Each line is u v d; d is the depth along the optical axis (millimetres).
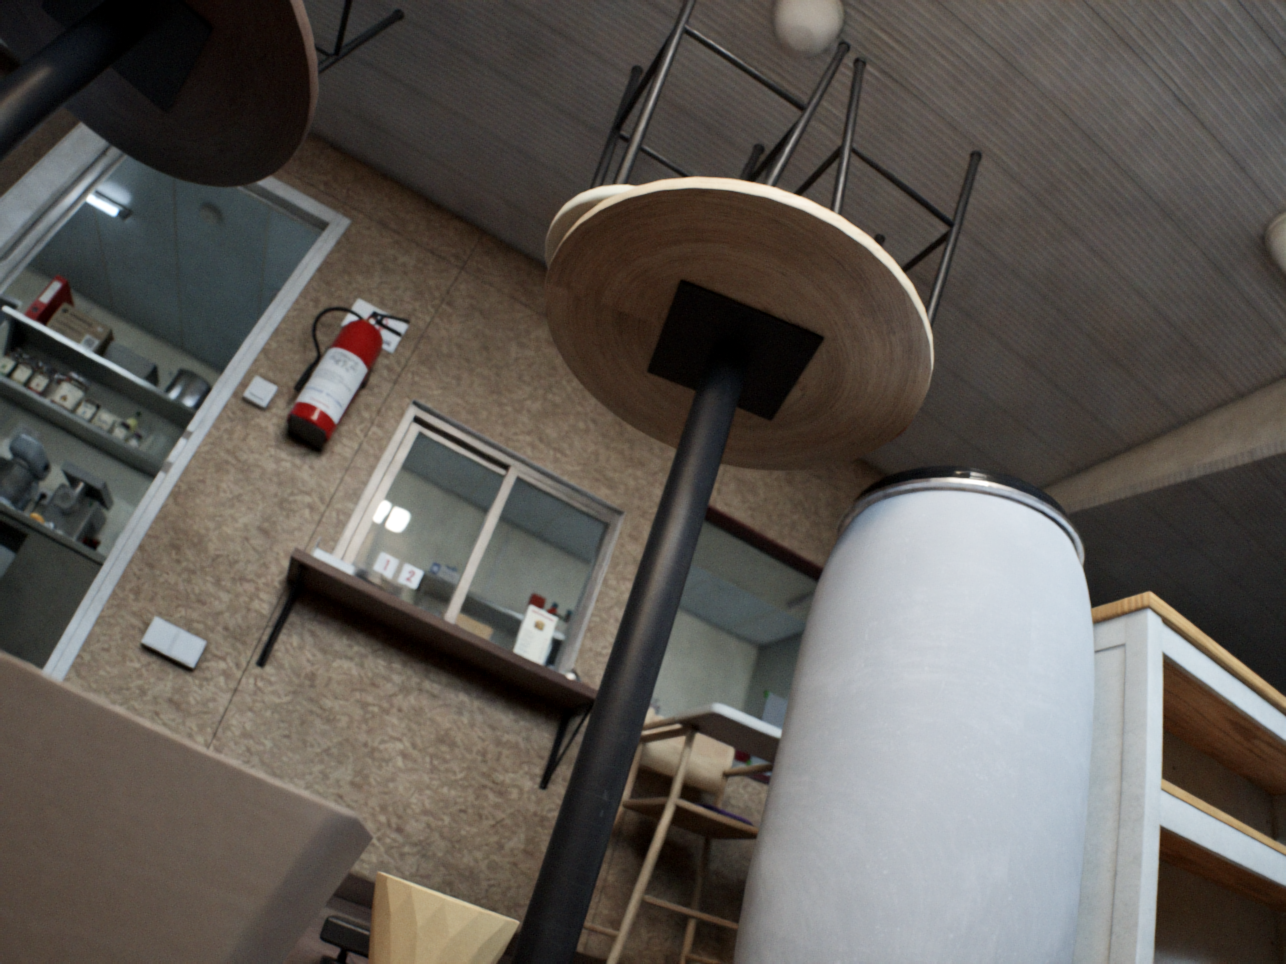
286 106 1107
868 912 933
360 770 2189
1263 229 2055
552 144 2593
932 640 1105
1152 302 2410
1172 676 1517
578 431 2924
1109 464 3081
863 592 1217
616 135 1570
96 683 1915
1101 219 2229
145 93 1130
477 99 2503
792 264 1132
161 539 2121
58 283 3950
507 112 2522
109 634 1971
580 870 899
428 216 2921
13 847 255
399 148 2764
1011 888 927
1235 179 1966
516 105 2490
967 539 1186
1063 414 2971
